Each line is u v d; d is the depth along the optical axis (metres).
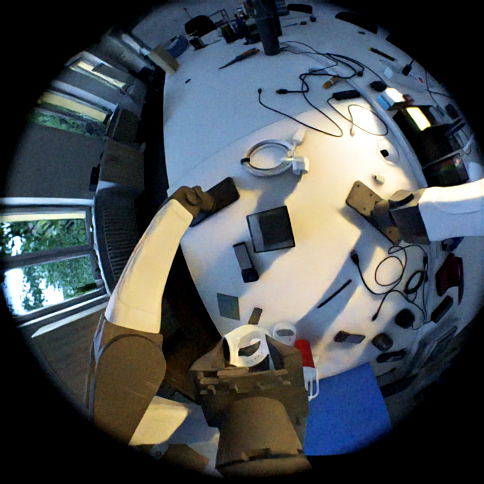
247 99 0.276
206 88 0.324
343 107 0.181
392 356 0.134
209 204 0.300
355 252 0.220
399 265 0.175
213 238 0.347
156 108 0.443
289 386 0.052
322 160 0.232
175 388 0.553
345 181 0.220
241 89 0.276
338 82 0.162
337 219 0.236
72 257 0.692
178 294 0.377
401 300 0.166
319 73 0.173
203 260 0.368
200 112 0.340
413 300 0.142
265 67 0.229
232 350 0.118
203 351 1.045
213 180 0.332
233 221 0.321
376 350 0.182
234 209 0.318
